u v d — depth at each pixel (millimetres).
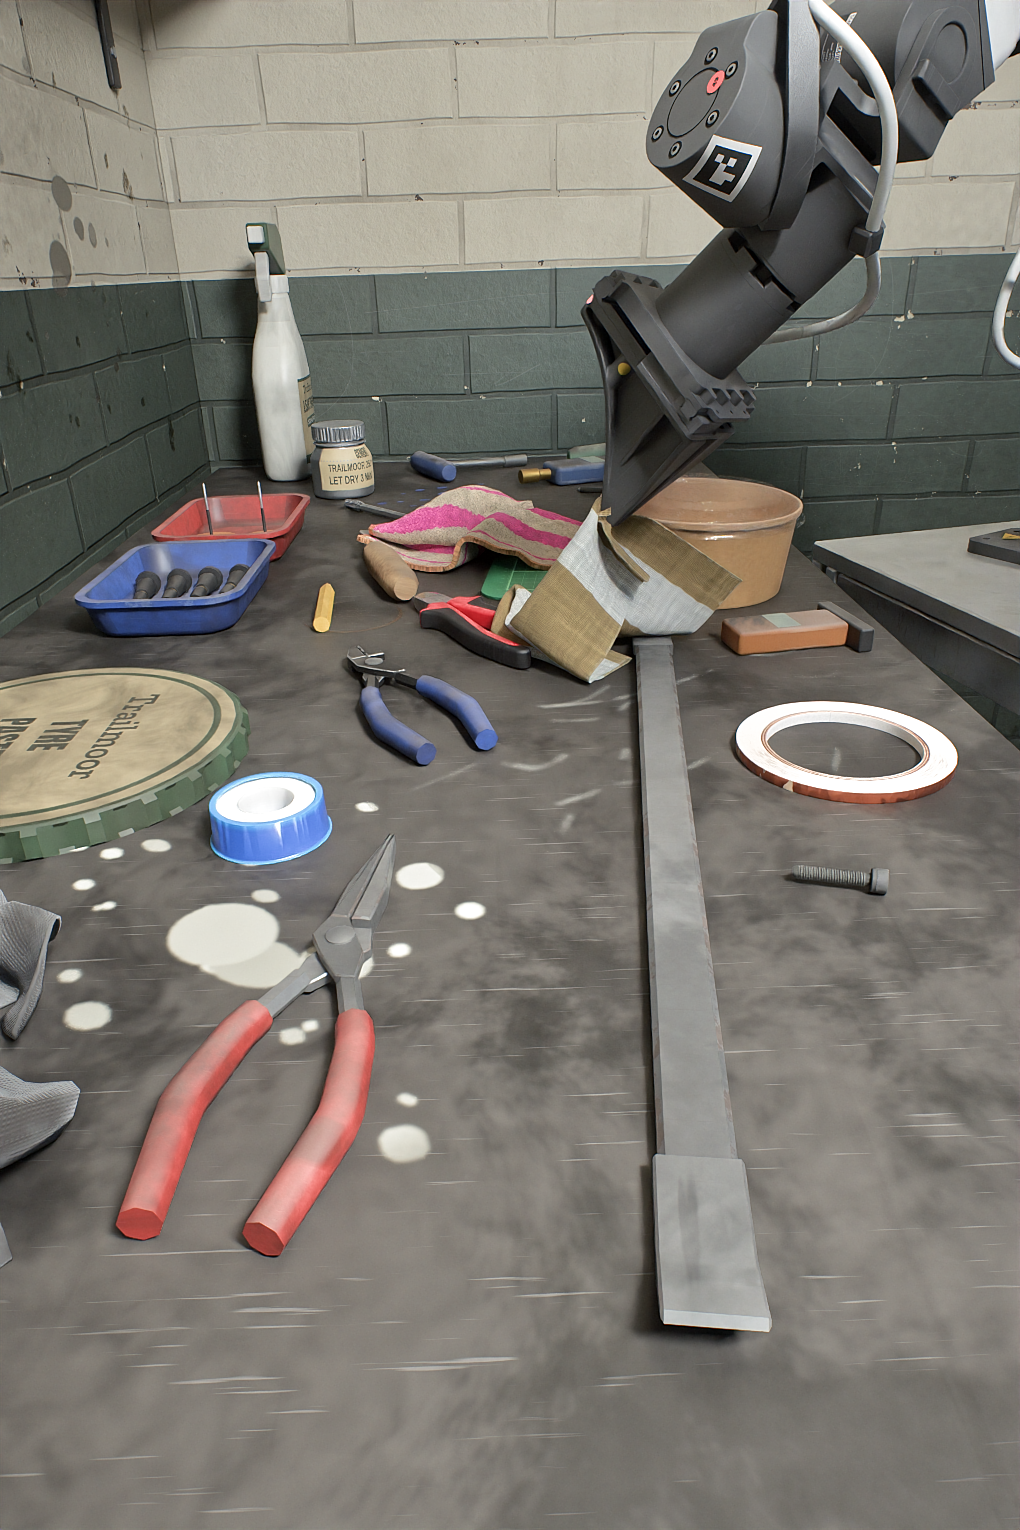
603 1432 215
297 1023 335
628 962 359
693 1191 262
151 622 686
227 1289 248
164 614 682
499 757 511
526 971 356
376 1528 200
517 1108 299
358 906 377
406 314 1242
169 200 1180
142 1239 260
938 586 740
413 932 379
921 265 1228
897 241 1215
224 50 1114
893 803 456
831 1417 217
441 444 1314
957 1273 246
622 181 1180
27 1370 231
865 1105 296
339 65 1123
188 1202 272
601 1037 325
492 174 1174
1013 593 720
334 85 1131
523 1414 219
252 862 426
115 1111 302
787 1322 236
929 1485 204
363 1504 204
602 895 397
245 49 1114
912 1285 244
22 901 406
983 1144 281
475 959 363
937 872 405
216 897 404
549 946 369
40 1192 276
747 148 431
